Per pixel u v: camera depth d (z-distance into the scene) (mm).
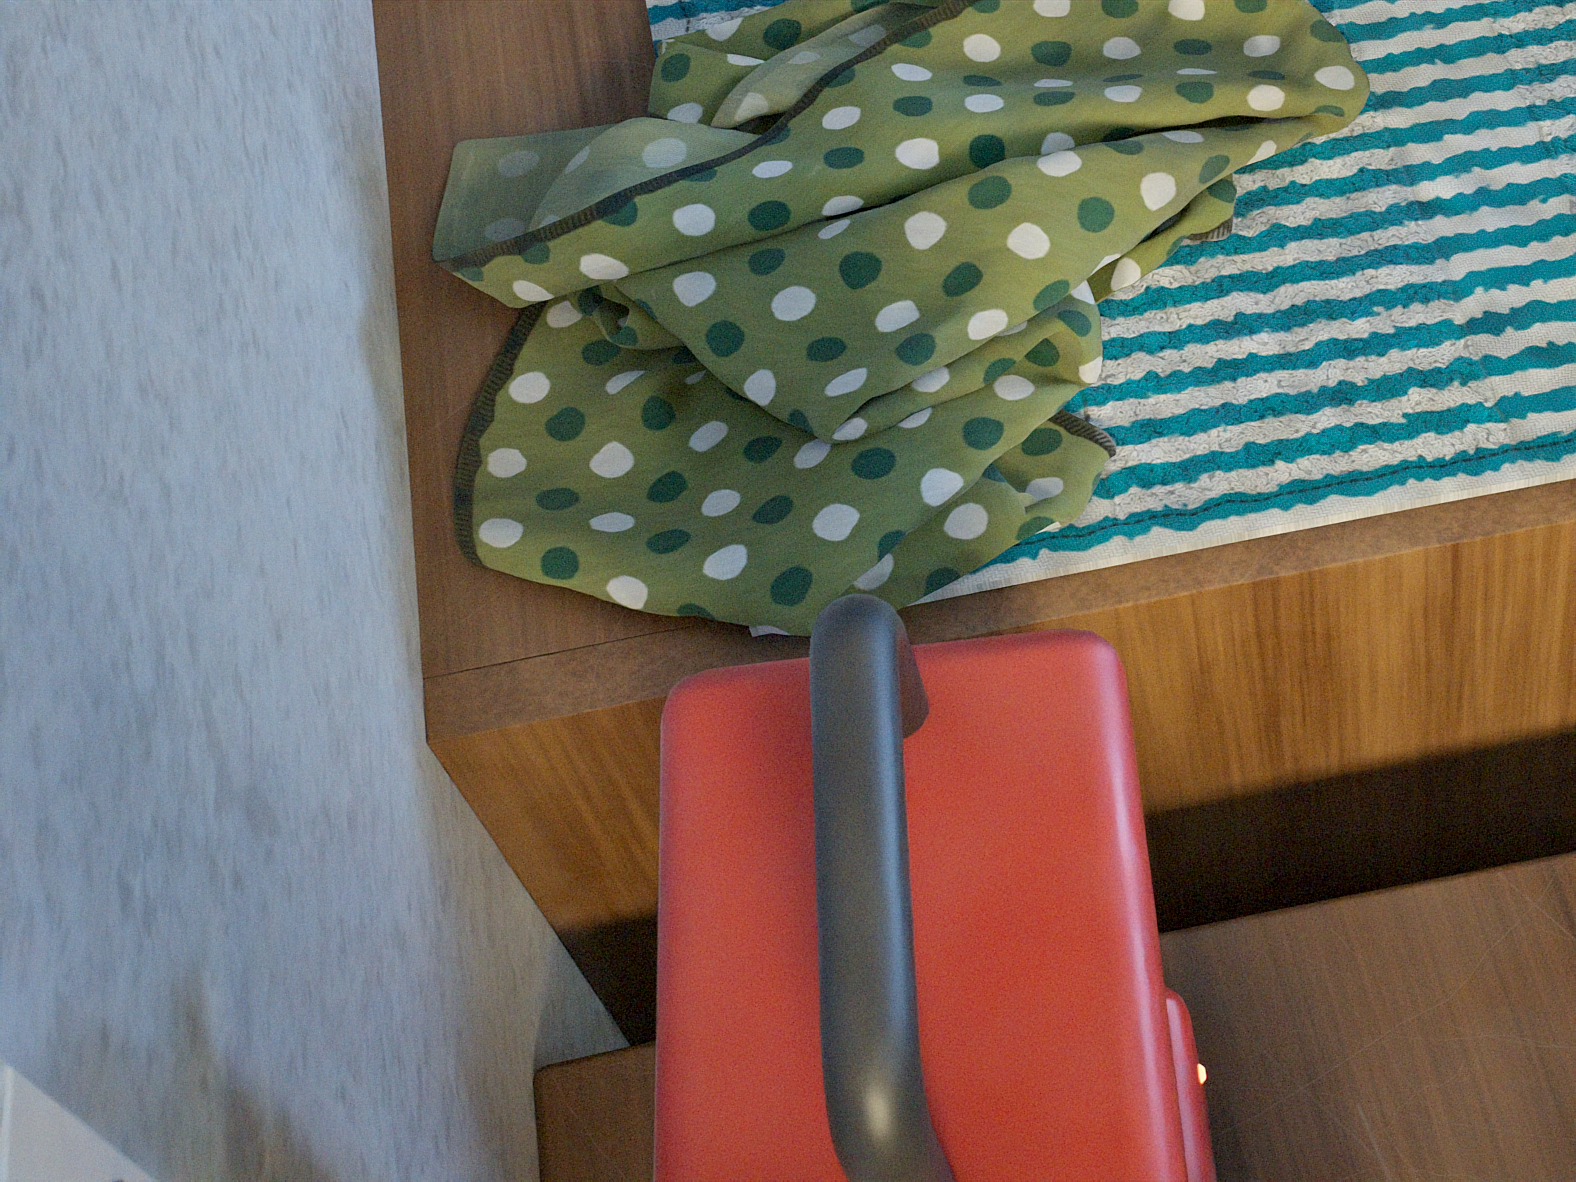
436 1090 566
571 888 698
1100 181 663
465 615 643
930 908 418
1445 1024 648
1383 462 651
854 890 374
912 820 427
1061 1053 402
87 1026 389
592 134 734
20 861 378
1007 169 663
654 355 685
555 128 740
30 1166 274
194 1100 425
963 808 428
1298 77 710
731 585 624
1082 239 659
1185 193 676
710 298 662
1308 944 662
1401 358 670
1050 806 427
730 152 695
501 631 640
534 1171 638
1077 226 659
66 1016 383
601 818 670
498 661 635
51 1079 373
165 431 485
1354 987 655
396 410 673
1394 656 682
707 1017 409
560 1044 695
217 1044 441
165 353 496
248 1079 452
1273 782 730
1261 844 761
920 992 409
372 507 624
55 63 476
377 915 550
